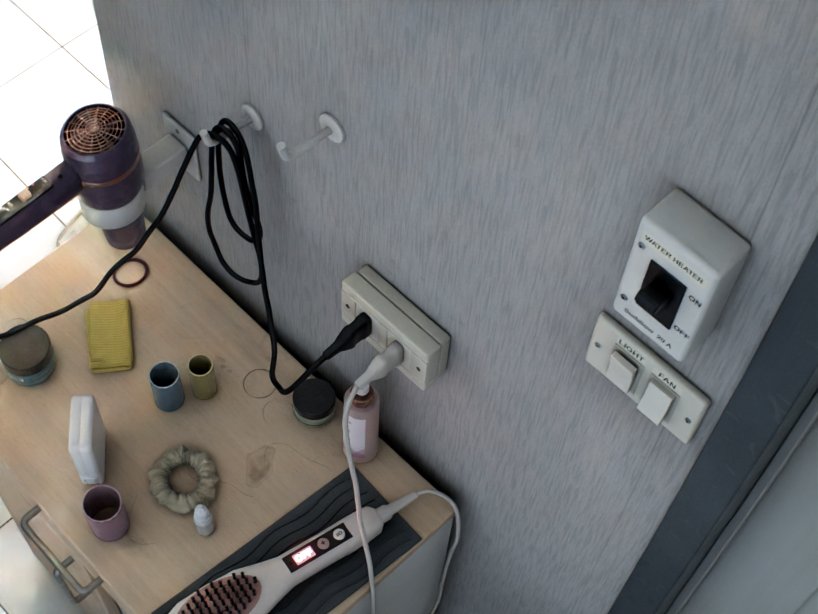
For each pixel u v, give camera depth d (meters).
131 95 1.508
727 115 0.772
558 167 0.946
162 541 1.447
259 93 1.244
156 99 1.455
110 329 1.579
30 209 1.309
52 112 2.760
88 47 2.870
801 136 0.733
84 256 1.651
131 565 1.428
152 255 1.657
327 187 1.261
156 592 1.413
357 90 1.097
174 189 1.321
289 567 1.397
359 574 1.436
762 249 0.826
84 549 1.435
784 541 1.203
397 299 1.277
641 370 1.016
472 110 0.984
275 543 1.450
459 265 1.158
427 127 1.050
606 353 1.042
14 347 1.519
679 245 0.825
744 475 1.001
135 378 1.559
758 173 0.783
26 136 2.721
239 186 1.304
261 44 1.176
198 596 1.372
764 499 1.185
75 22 2.913
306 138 1.228
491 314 1.170
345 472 1.504
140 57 1.414
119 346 1.566
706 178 0.825
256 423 1.535
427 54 0.981
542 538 1.407
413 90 1.030
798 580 1.226
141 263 1.649
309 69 1.137
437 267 1.192
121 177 1.351
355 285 1.282
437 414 1.409
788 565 1.224
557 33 0.847
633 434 1.110
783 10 0.681
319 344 1.547
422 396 1.409
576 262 1.009
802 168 0.749
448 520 1.492
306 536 1.456
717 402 0.979
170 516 1.464
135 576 1.422
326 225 1.319
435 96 1.011
